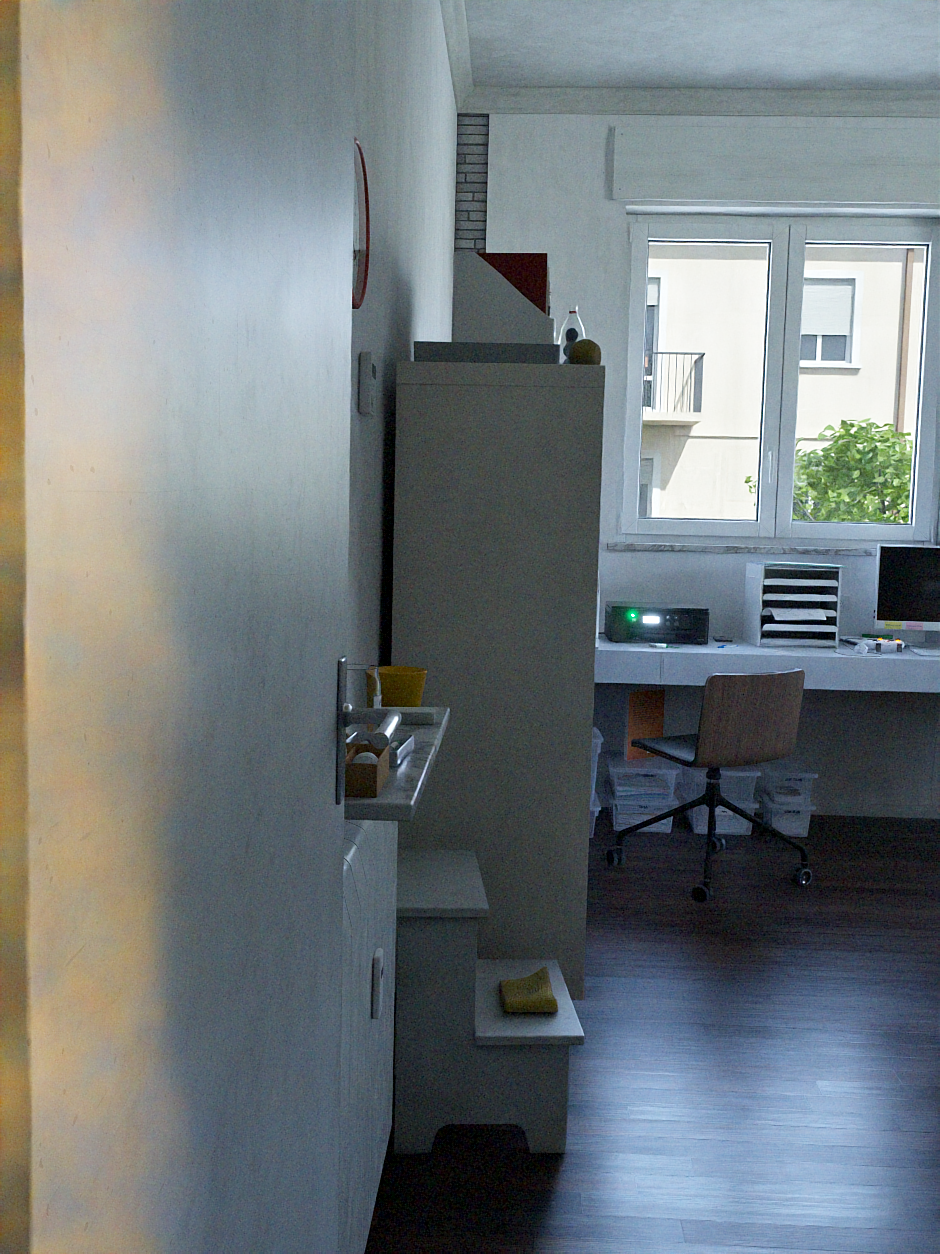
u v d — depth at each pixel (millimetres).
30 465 368
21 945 377
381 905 1816
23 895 376
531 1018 2346
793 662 4408
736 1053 2781
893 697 5086
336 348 1126
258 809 776
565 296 4995
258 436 743
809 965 3356
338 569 1188
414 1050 2283
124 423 464
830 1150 2356
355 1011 1540
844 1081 2653
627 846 4555
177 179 534
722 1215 2124
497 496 2640
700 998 3101
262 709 781
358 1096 1598
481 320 2881
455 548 2655
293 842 933
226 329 643
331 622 1142
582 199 4955
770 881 4147
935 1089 2625
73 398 405
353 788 1382
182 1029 583
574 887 2714
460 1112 2300
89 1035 440
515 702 2681
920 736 5096
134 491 479
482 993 2464
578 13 4152
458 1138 2367
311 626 1004
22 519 365
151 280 496
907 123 4867
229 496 662
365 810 1360
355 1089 1563
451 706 2689
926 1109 2533
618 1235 2056
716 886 4074
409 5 2963
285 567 860
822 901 3938
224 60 622
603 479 5058
